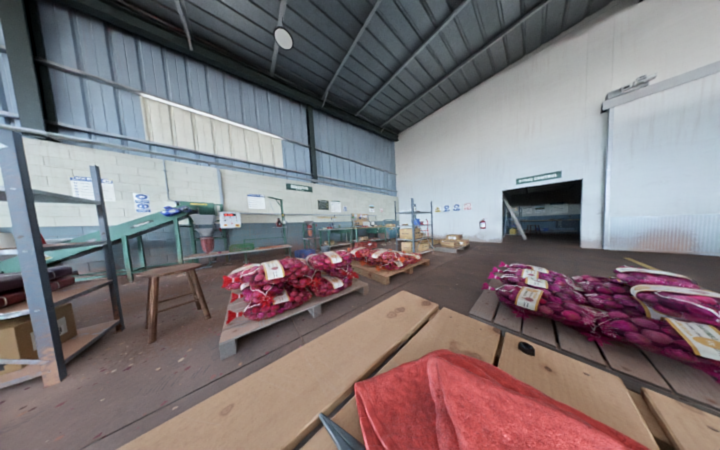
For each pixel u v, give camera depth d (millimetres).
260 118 3817
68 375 764
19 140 680
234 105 3484
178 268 1138
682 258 2414
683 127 2563
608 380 203
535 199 7170
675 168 2636
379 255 1961
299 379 217
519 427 126
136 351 906
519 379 208
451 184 5617
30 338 753
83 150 2261
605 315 729
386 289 1641
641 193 2877
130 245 2533
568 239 4882
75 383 725
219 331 1058
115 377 748
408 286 1699
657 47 2739
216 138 3292
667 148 2672
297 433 161
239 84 3561
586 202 3436
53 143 2119
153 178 2680
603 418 165
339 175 5389
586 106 3338
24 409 624
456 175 5463
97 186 1047
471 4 2840
